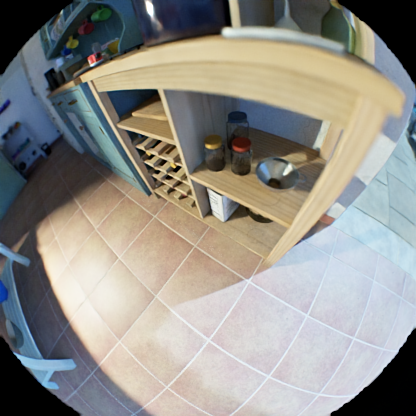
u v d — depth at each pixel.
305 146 0.613
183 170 0.753
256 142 0.658
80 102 0.615
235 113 0.550
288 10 0.195
